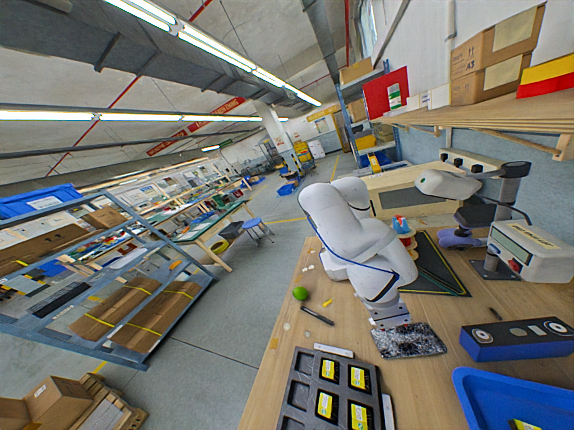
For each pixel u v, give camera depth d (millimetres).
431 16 745
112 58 1337
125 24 1238
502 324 309
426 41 835
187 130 5635
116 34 1158
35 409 982
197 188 5094
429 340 386
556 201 454
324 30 2379
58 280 4348
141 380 1226
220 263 1980
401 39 1103
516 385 283
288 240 2294
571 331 274
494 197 677
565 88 226
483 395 300
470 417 271
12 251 1111
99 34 1122
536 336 282
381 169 1395
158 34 1464
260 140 8427
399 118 666
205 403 975
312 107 7390
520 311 383
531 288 414
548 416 263
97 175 4261
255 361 1085
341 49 3476
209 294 1834
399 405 322
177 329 1543
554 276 285
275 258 2022
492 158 620
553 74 225
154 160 5547
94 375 1309
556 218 466
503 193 340
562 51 359
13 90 2002
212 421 895
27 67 1797
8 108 1397
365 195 407
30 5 859
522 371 310
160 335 1405
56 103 2463
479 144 676
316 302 575
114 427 927
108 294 2658
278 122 4715
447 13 613
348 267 326
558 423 256
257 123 8483
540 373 301
